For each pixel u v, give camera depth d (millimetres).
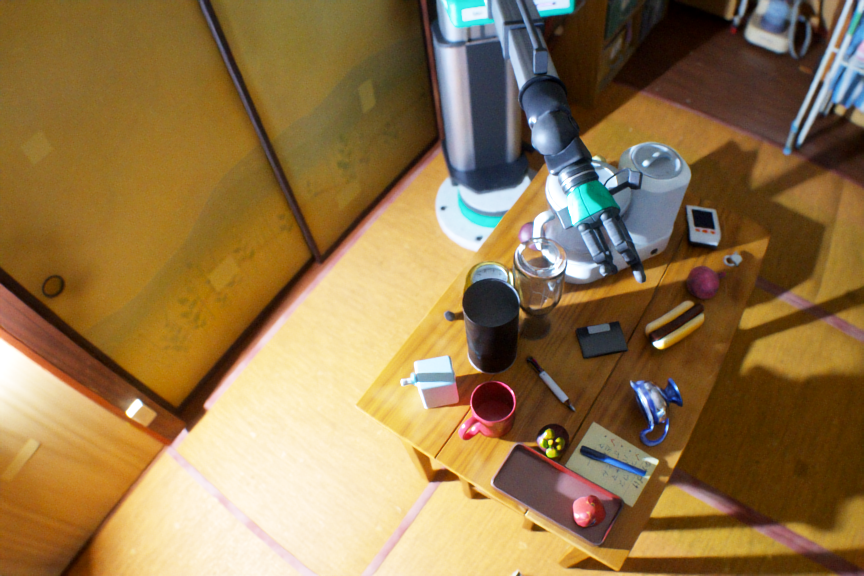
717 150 2277
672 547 1465
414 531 1594
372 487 1681
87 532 1634
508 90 1824
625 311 1126
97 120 1137
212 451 1799
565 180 789
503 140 2025
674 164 1007
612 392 1036
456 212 2171
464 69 1723
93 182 1207
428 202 2279
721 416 1656
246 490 1714
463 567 1520
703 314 1051
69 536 1562
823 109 2309
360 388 1870
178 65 1252
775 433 1594
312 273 2157
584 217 759
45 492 1408
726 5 2653
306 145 1767
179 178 1436
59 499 1469
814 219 2018
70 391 1365
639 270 782
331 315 2041
